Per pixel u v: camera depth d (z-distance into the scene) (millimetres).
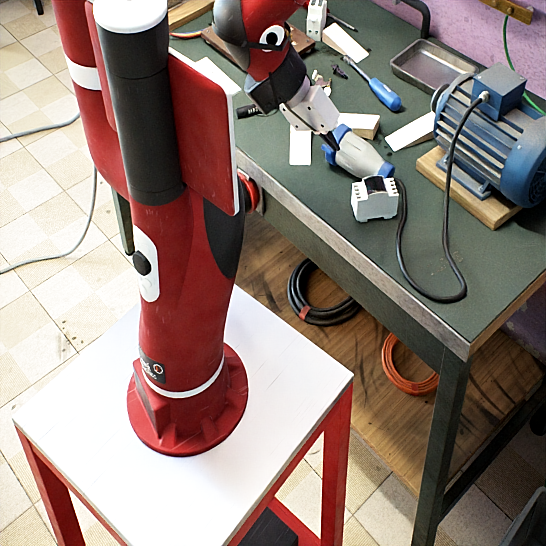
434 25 1851
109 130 1078
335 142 1357
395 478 2006
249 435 1198
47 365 2265
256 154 1580
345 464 1423
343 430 1337
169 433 1178
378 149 1582
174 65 851
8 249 2577
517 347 2008
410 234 1418
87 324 2361
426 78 1737
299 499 1972
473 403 1899
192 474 1157
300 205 1484
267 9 1167
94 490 1146
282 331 1330
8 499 1998
